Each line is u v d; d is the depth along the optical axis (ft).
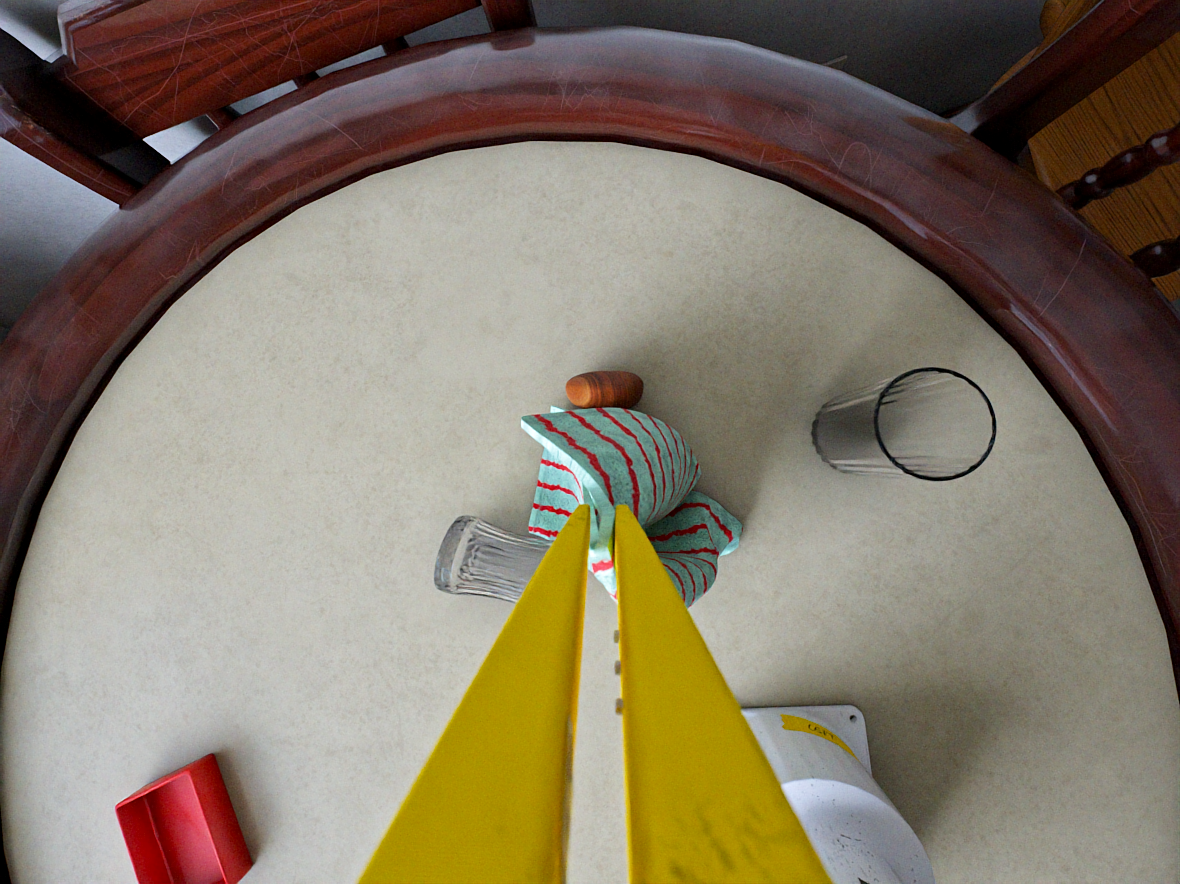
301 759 1.189
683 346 1.188
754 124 1.121
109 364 1.325
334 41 1.330
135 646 1.261
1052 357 1.046
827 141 1.092
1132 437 0.995
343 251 1.306
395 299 1.278
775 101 1.102
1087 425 1.058
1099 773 1.014
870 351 1.141
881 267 1.157
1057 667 1.040
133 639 1.263
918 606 1.079
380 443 1.244
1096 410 1.024
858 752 1.048
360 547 1.224
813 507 1.122
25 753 1.264
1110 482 1.066
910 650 1.073
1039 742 1.031
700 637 0.248
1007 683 1.047
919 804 1.043
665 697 0.202
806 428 1.140
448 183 1.293
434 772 0.165
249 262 1.332
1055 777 1.022
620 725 1.120
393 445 1.240
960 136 1.065
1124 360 0.981
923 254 1.128
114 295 1.255
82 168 1.319
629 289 1.215
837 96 1.087
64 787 1.244
